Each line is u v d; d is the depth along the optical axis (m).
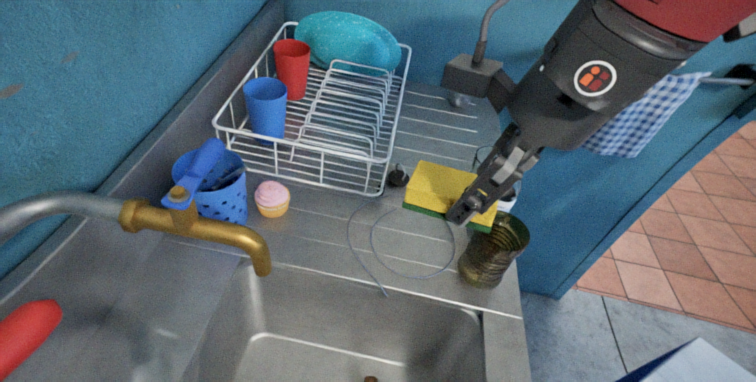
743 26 0.276
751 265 2.011
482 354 0.608
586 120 0.318
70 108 0.463
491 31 1.012
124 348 0.547
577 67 0.274
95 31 0.477
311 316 0.766
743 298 1.873
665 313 1.758
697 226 2.150
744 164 2.564
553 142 0.335
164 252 0.653
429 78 1.126
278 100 0.748
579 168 1.251
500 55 1.049
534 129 0.334
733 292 1.888
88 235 0.499
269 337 0.841
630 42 0.252
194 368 0.562
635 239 2.034
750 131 2.822
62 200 0.373
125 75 0.537
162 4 0.585
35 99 0.423
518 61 1.052
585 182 1.284
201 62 0.724
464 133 0.976
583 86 0.276
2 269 0.435
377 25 0.890
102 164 0.529
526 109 0.335
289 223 0.721
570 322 1.666
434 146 0.927
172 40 0.625
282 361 0.811
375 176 0.831
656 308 1.775
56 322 0.231
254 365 0.800
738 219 2.221
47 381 0.503
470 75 0.357
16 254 0.443
